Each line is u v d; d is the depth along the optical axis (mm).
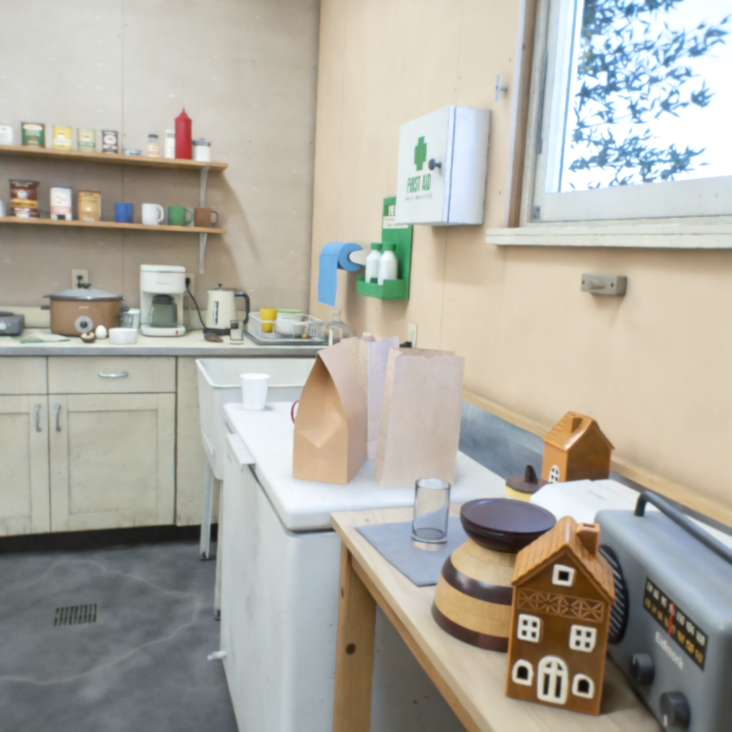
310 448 1528
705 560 784
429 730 1555
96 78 3378
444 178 1945
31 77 3296
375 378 1696
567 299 1624
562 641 773
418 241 2438
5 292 3408
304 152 3728
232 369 3040
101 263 3517
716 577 742
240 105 3594
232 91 3572
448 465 1544
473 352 2060
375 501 1437
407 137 2193
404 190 2218
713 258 1223
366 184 2954
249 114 3614
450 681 843
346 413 1511
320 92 3631
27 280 3429
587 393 1556
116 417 3057
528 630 781
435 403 1511
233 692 2077
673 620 724
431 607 993
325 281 3049
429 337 2354
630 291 1423
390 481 1523
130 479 3117
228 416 2129
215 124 3573
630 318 1423
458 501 1486
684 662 701
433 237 2321
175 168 3549
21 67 3277
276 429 1956
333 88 3408
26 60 3279
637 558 809
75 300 3118
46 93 3325
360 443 1636
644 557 797
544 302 1713
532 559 787
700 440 1252
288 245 3782
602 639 761
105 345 2975
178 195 3574
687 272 1280
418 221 2115
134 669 2296
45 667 2284
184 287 3335
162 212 3398
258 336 3330
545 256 1708
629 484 1382
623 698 809
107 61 3380
